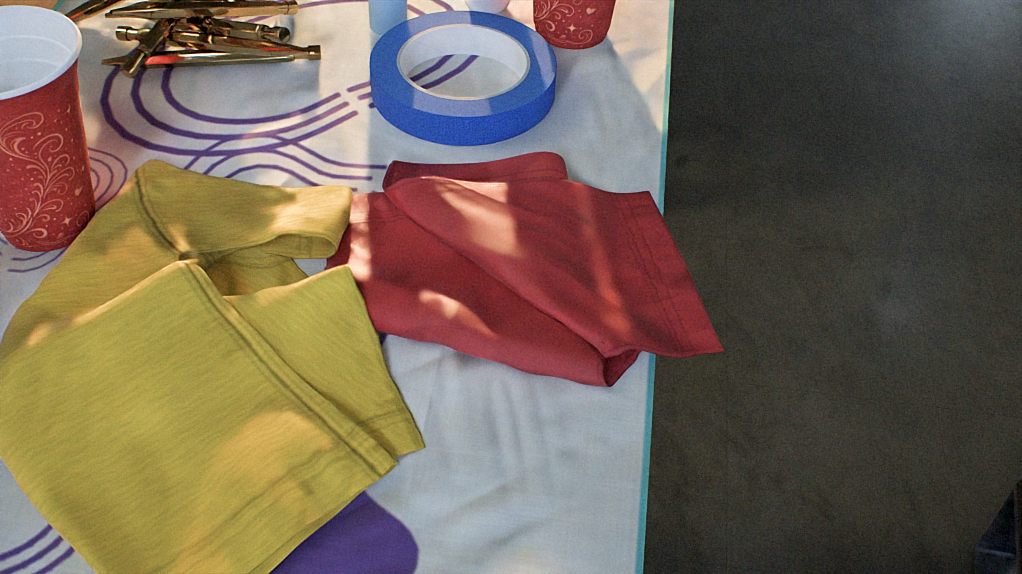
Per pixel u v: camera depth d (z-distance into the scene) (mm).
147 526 462
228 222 592
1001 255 1820
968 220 1878
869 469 1505
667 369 1613
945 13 2349
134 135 649
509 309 557
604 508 486
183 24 703
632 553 471
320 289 541
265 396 511
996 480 1501
